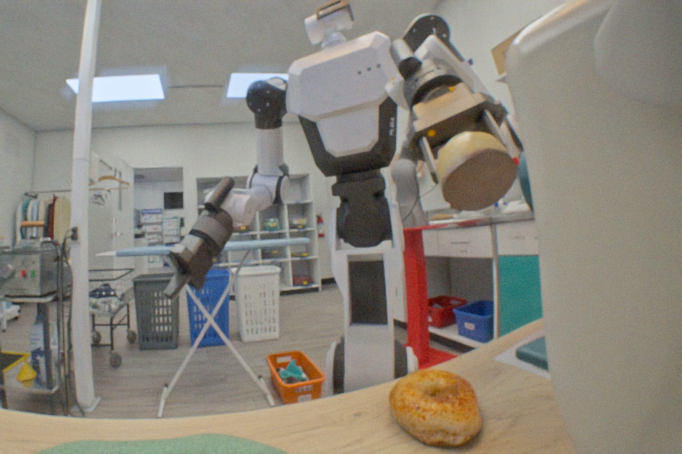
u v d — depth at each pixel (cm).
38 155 423.6
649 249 5.7
